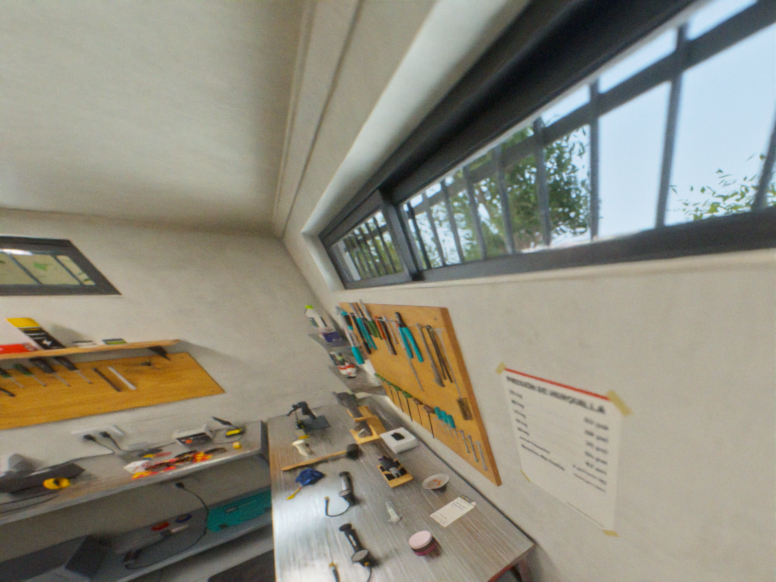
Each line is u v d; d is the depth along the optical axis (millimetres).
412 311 667
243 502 1791
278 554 900
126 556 1461
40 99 519
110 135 636
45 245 1247
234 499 1909
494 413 663
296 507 1100
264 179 886
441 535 961
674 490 363
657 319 267
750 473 277
